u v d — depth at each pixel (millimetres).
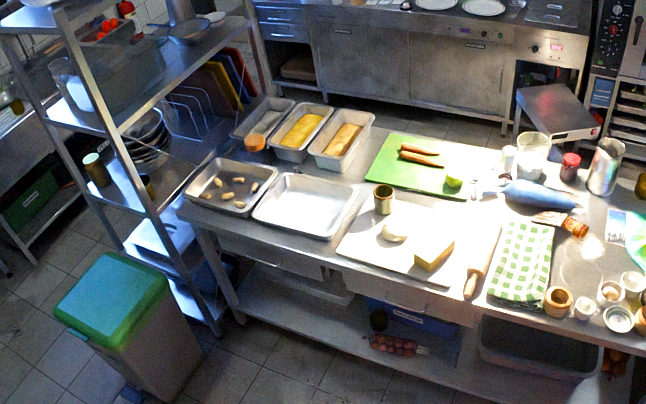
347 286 1735
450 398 2125
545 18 2761
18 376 2431
